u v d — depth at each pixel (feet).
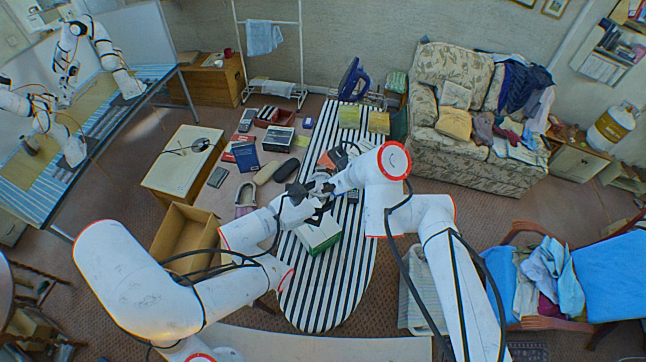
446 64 5.615
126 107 4.963
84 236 0.983
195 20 7.353
